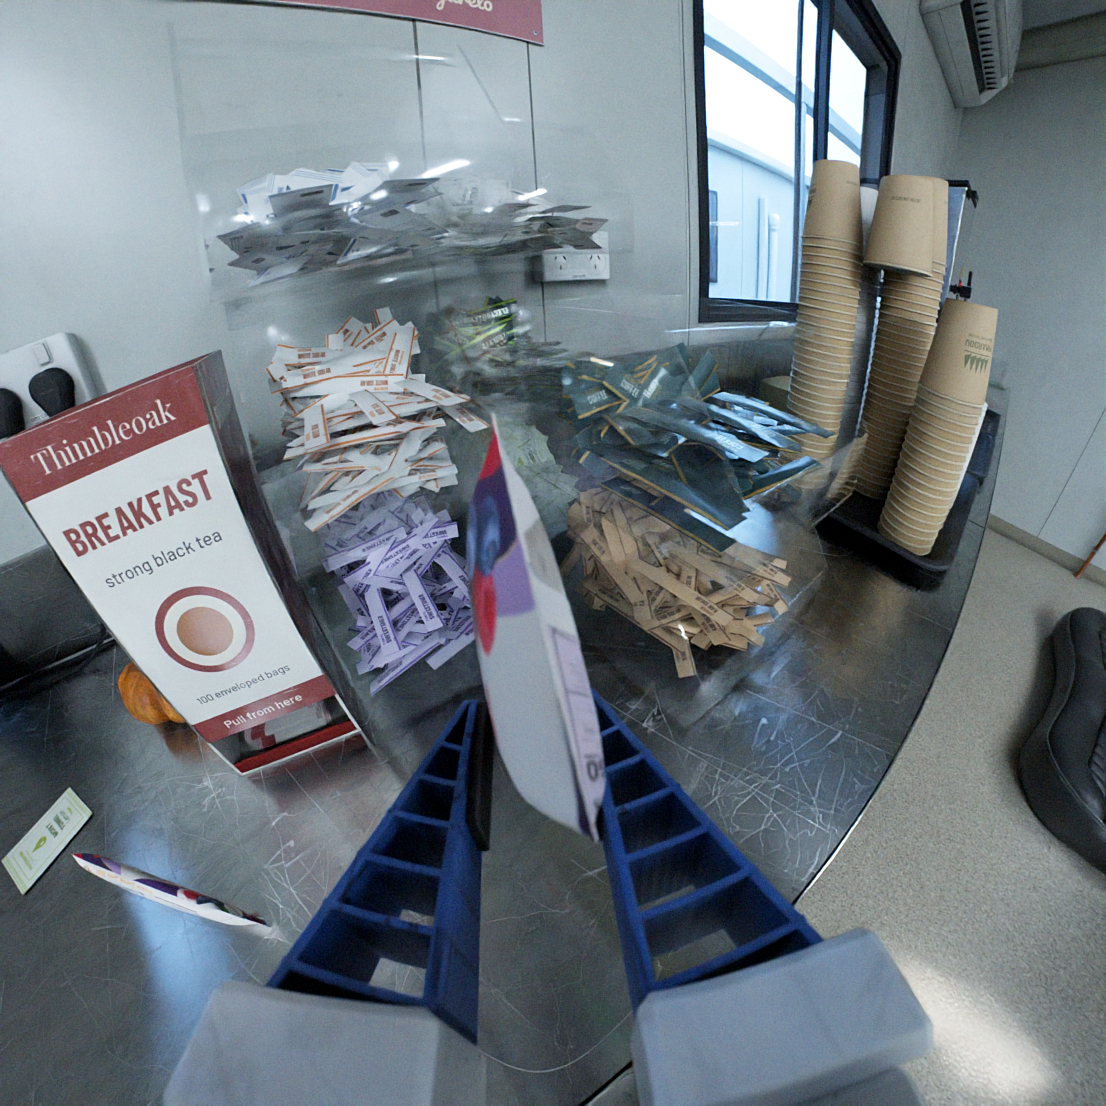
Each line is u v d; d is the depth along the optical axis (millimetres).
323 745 294
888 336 441
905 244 313
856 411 566
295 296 381
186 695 210
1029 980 422
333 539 364
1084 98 777
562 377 324
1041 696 982
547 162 451
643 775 68
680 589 333
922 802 838
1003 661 1155
